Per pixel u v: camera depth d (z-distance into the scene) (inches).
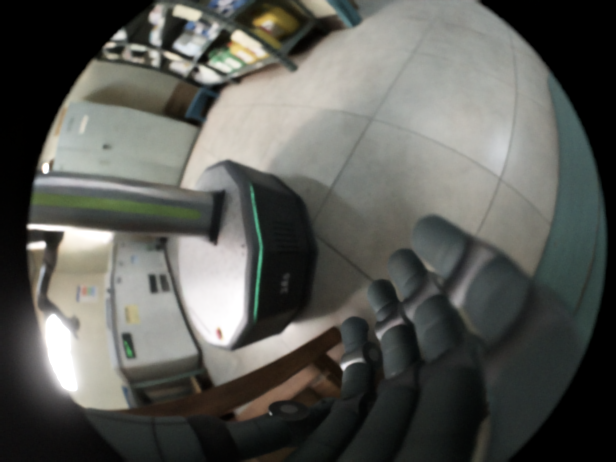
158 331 40.18
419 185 15.61
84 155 19.16
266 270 14.02
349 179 19.91
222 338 15.73
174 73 37.80
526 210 8.97
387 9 13.68
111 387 19.08
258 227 13.95
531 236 8.66
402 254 2.90
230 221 14.85
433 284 2.18
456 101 12.21
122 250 53.46
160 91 39.24
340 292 20.01
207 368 44.88
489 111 9.97
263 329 16.26
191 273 20.93
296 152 24.63
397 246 16.80
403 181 16.52
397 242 16.82
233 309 14.33
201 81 46.76
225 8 10.72
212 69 32.78
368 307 18.10
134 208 9.31
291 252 16.09
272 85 30.44
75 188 3.95
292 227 17.27
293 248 16.35
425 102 14.41
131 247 59.21
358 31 18.45
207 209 15.15
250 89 36.23
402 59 15.03
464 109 11.84
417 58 13.75
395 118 16.66
